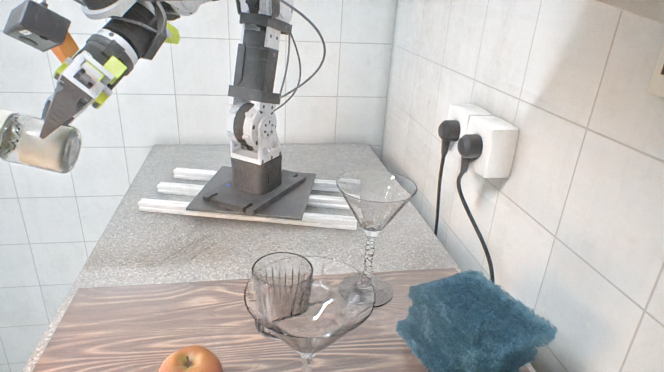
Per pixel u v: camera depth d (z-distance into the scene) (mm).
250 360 564
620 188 500
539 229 641
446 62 931
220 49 1211
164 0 598
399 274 749
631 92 484
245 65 863
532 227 657
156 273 725
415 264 784
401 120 1216
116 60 544
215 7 1168
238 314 641
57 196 1305
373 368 562
